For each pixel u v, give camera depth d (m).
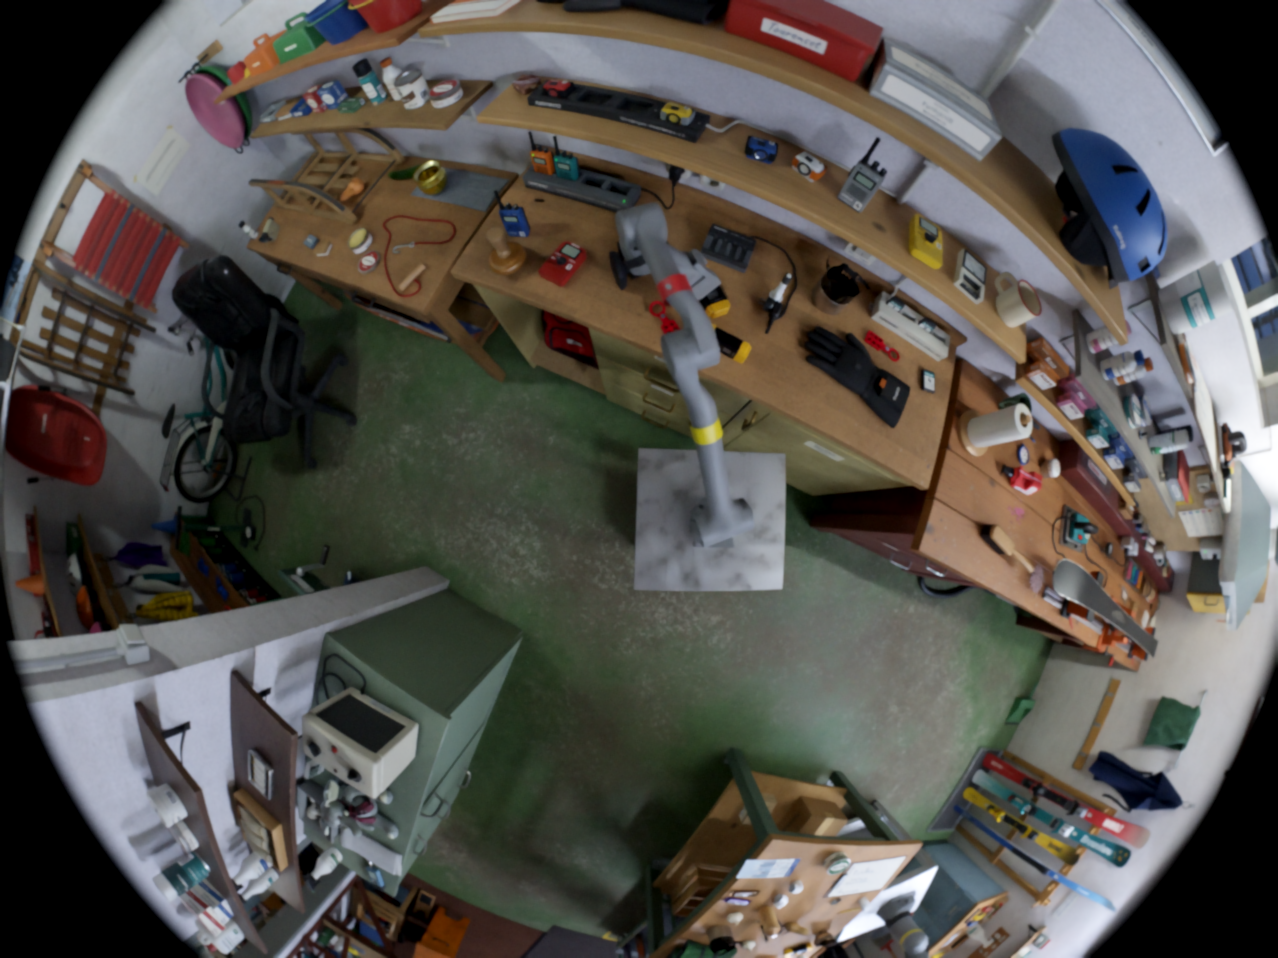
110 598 0.656
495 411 1.829
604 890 1.521
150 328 0.843
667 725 1.677
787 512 1.802
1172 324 0.263
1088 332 0.542
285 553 1.716
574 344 1.642
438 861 1.505
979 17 0.185
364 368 1.844
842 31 0.276
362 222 1.089
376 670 0.861
